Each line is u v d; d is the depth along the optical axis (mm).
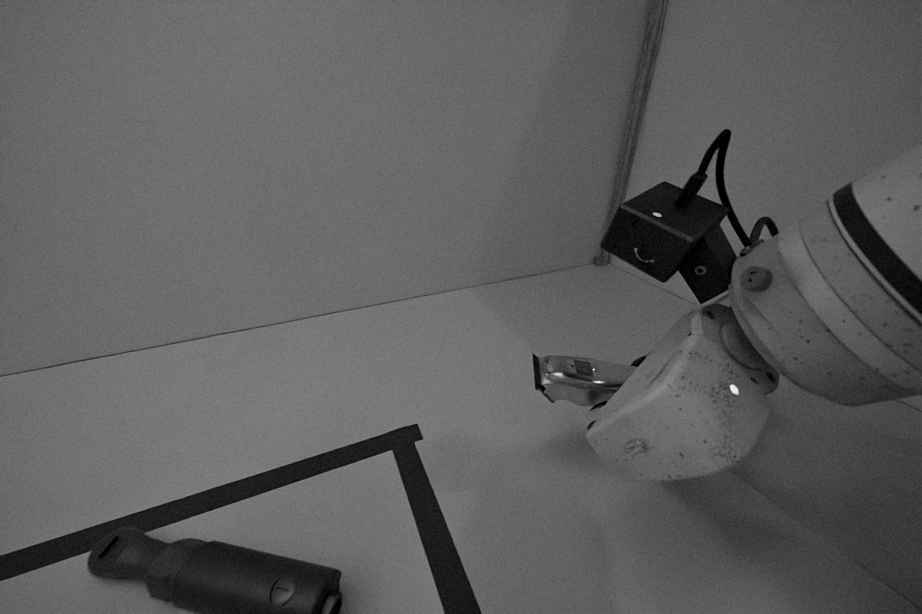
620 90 684
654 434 181
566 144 692
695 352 190
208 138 479
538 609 264
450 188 642
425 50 529
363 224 611
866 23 416
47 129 418
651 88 680
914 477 356
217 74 453
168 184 485
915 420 421
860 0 416
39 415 442
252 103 480
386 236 637
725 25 548
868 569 285
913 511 325
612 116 703
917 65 388
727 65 555
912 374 138
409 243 660
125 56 415
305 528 318
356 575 285
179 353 556
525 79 605
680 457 176
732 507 331
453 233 686
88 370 520
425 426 421
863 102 430
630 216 205
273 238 567
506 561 293
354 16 479
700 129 611
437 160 610
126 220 485
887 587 274
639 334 591
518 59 586
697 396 174
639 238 206
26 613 265
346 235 609
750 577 281
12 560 297
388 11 491
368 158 567
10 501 343
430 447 394
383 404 453
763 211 548
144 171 469
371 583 280
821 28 451
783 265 163
